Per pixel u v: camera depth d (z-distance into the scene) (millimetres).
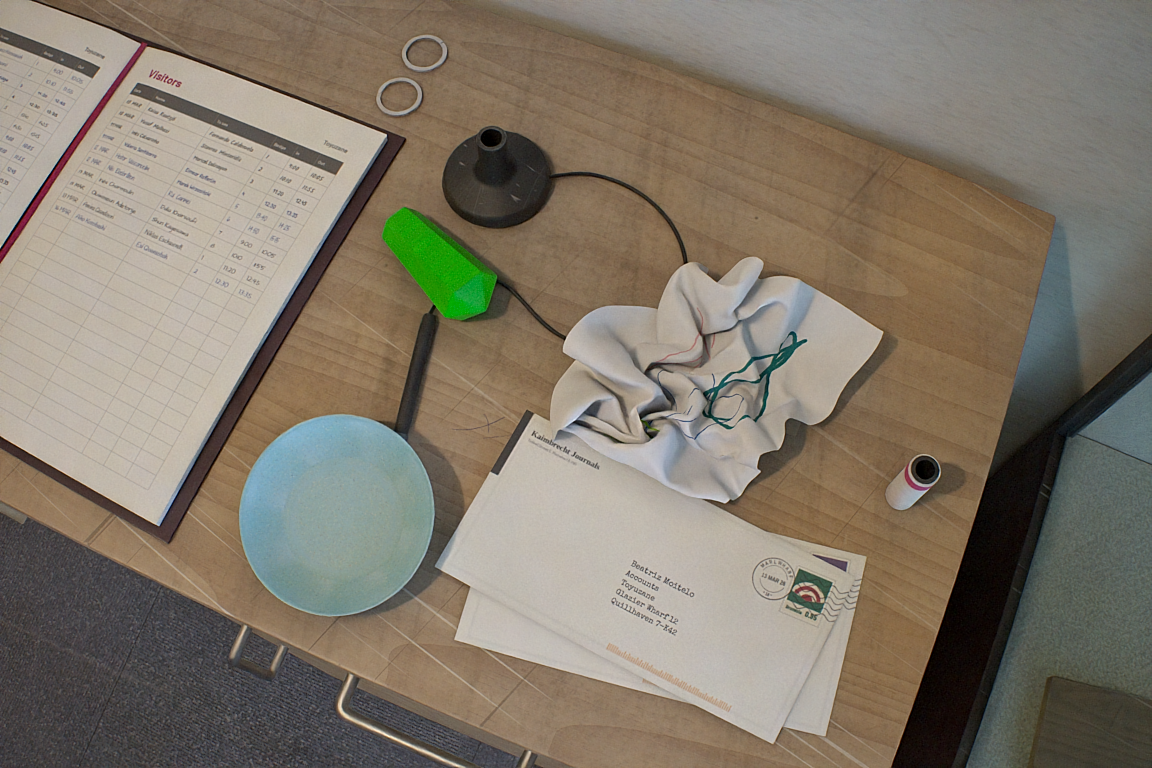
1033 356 989
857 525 700
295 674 1574
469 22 824
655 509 700
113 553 697
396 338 743
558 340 741
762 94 817
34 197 779
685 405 707
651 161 784
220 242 757
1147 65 621
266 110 790
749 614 679
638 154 785
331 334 744
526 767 751
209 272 750
